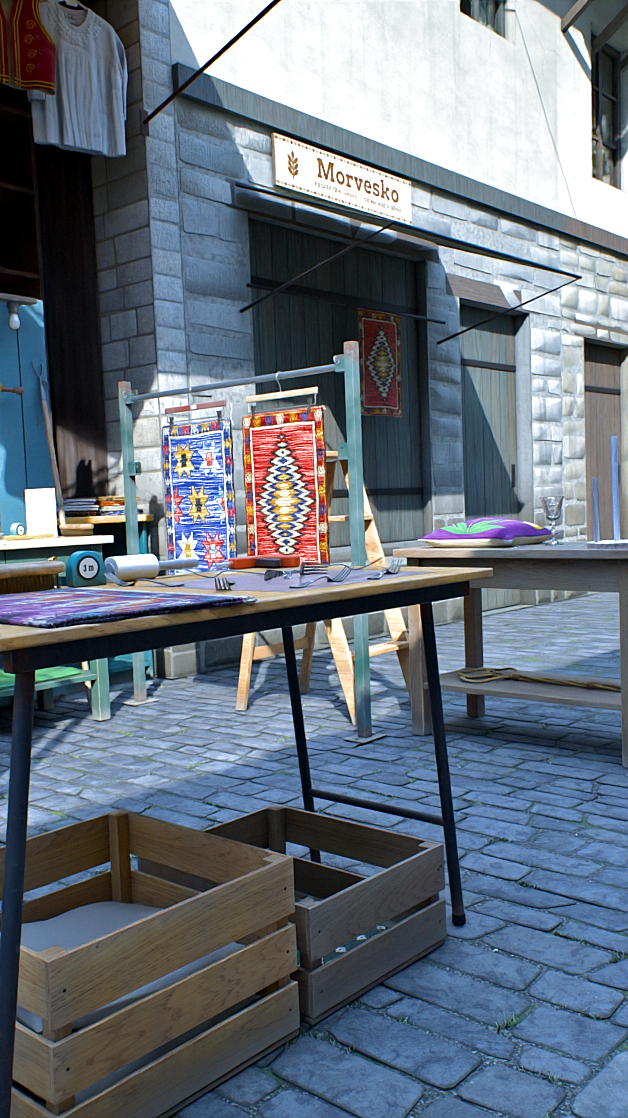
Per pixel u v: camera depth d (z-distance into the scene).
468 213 7.212
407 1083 1.538
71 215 5.468
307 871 2.234
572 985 1.820
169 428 4.348
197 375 5.306
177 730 4.014
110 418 5.399
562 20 8.141
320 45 6.006
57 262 5.586
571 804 2.868
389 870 1.859
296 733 2.294
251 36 5.582
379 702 4.412
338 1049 1.639
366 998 1.801
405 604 1.817
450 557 3.563
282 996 1.648
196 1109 1.494
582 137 8.471
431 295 6.890
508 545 3.538
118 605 1.409
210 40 5.357
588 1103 1.476
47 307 5.682
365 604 1.730
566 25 8.128
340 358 3.662
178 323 5.214
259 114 5.568
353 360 3.630
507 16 7.676
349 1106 1.488
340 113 6.151
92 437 5.500
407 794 3.017
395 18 6.541
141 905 1.900
